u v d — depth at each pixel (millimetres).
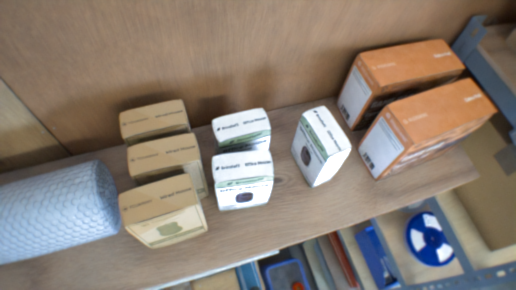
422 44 500
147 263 426
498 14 536
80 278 407
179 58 402
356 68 489
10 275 398
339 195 496
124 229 448
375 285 1212
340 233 1330
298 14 401
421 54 487
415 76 460
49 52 329
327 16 420
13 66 326
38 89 367
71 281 404
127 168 498
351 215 480
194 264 430
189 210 348
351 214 481
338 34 458
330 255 1619
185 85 450
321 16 416
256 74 478
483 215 633
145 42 364
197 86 460
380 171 487
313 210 481
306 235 460
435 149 474
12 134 415
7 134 412
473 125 446
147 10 329
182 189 345
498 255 630
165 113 396
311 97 586
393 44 521
